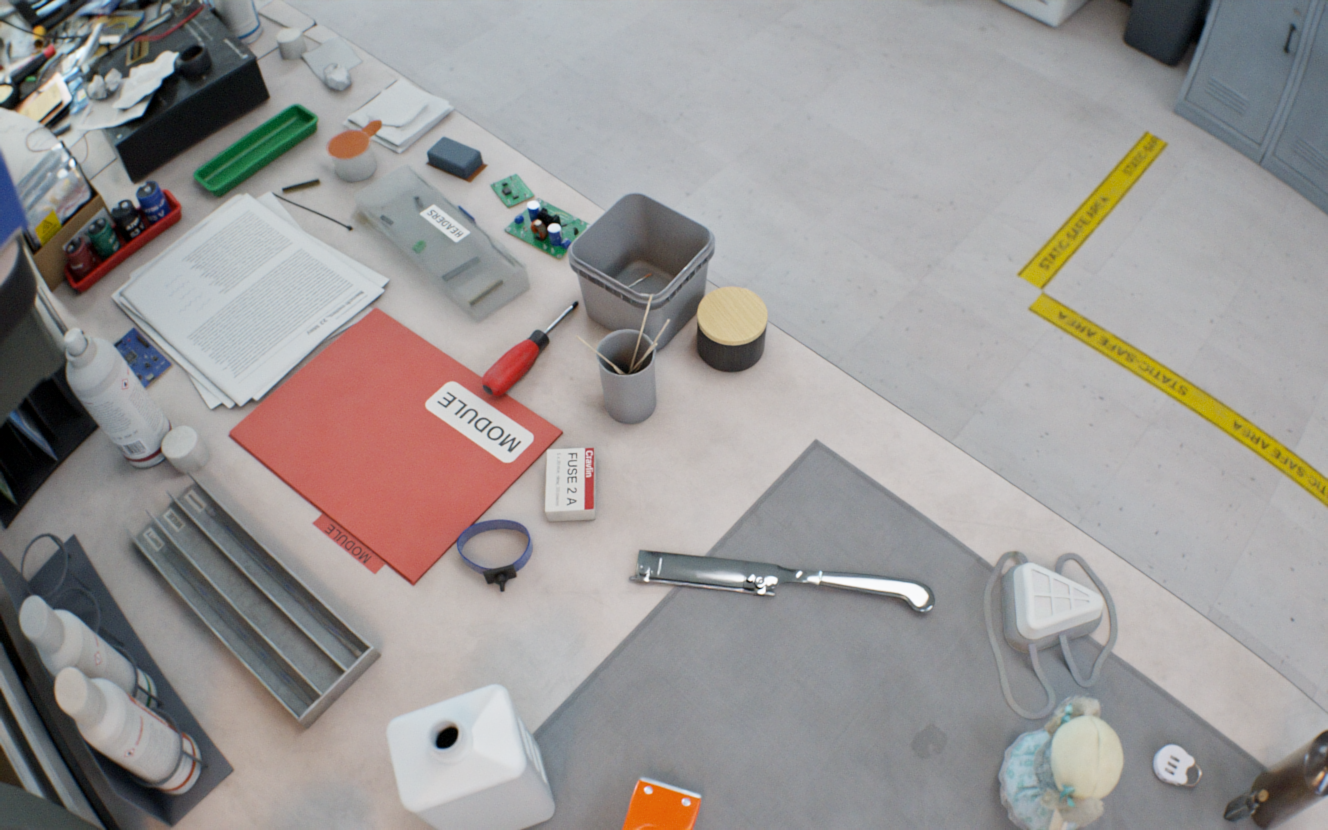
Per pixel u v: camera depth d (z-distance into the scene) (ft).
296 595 2.984
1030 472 6.366
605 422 3.379
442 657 2.899
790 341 3.590
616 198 7.761
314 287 3.683
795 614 2.983
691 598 3.009
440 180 4.049
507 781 2.157
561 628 2.954
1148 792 2.676
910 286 7.267
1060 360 6.888
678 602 3.001
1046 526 3.166
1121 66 8.860
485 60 8.740
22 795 1.925
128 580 3.012
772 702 2.830
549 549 3.102
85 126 3.885
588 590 3.024
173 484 3.218
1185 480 6.340
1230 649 2.922
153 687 2.787
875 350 6.924
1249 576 5.942
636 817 2.555
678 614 2.979
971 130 8.266
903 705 2.829
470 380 3.456
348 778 2.693
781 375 3.501
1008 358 6.893
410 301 3.678
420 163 4.106
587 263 3.513
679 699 2.832
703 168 7.967
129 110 3.899
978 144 8.166
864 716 2.810
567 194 4.010
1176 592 5.888
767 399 3.441
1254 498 6.262
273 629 2.929
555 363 3.521
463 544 3.095
